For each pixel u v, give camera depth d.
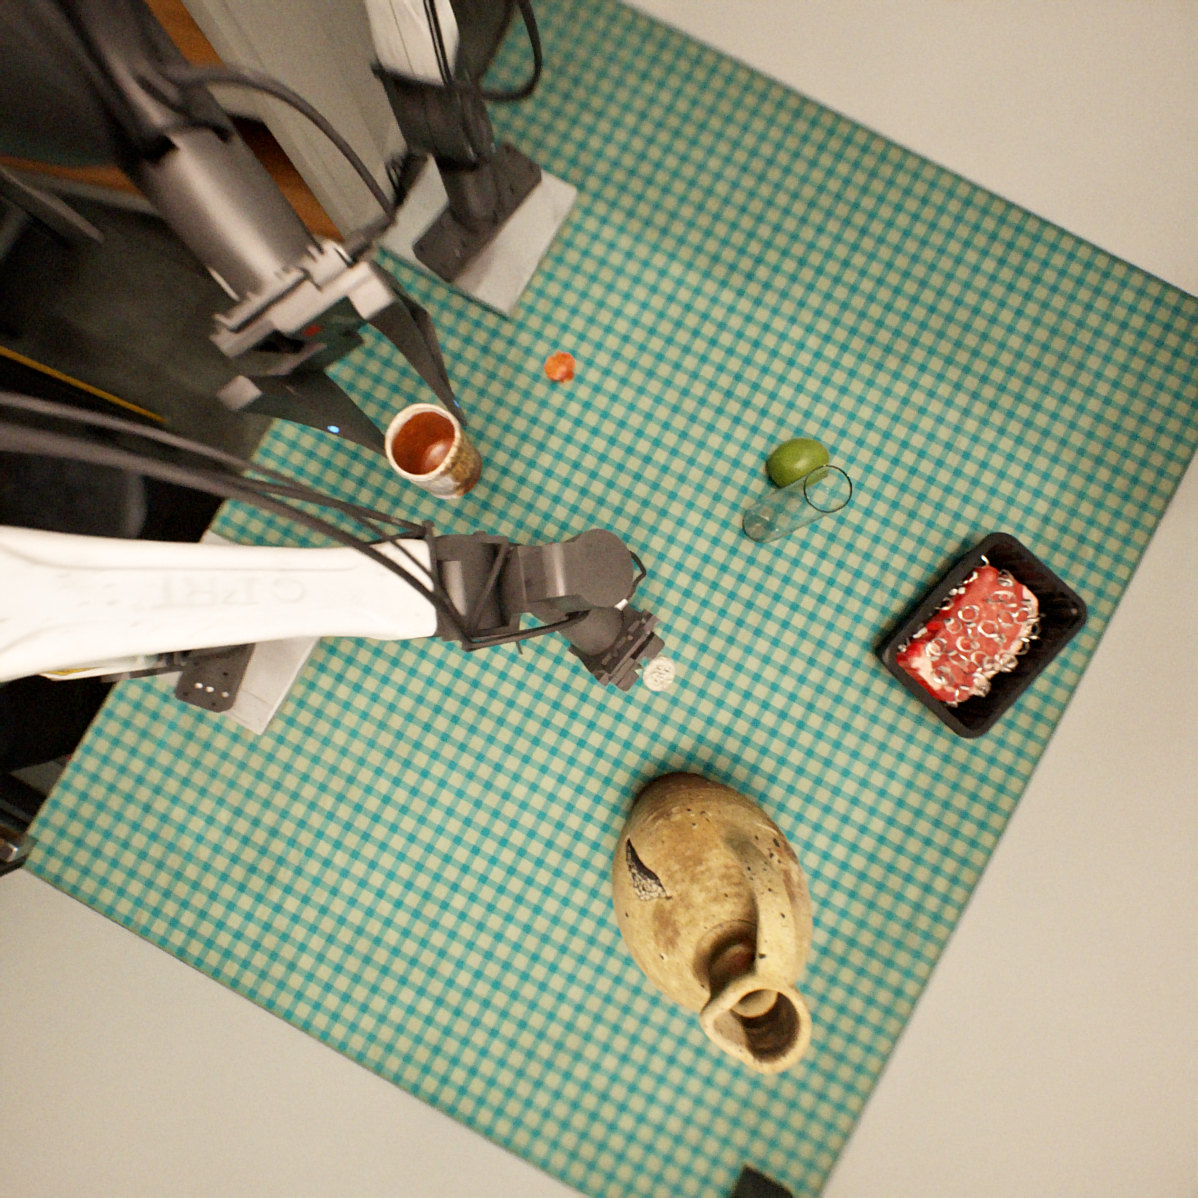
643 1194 0.439
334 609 0.188
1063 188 0.455
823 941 0.450
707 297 0.481
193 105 0.155
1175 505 0.464
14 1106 0.318
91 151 0.140
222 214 0.166
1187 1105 0.279
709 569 0.467
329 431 0.243
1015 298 0.481
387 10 0.285
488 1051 0.445
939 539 0.469
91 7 0.135
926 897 0.452
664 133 0.489
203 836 0.455
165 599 0.143
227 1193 0.331
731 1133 0.442
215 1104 0.369
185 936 0.450
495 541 0.276
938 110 0.449
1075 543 0.469
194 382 1.277
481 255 0.470
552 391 0.476
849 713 0.461
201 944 0.450
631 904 0.314
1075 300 0.481
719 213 0.485
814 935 0.451
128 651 0.138
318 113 0.162
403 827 0.455
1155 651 0.415
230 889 0.452
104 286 1.289
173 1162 0.331
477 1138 0.438
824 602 0.466
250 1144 0.359
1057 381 0.477
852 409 0.475
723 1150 0.441
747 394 0.476
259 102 0.750
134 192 1.042
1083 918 0.367
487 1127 0.442
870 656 0.463
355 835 0.455
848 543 0.469
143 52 0.137
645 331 0.479
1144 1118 0.291
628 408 0.475
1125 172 0.424
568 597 0.242
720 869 0.294
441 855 0.454
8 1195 0.286
